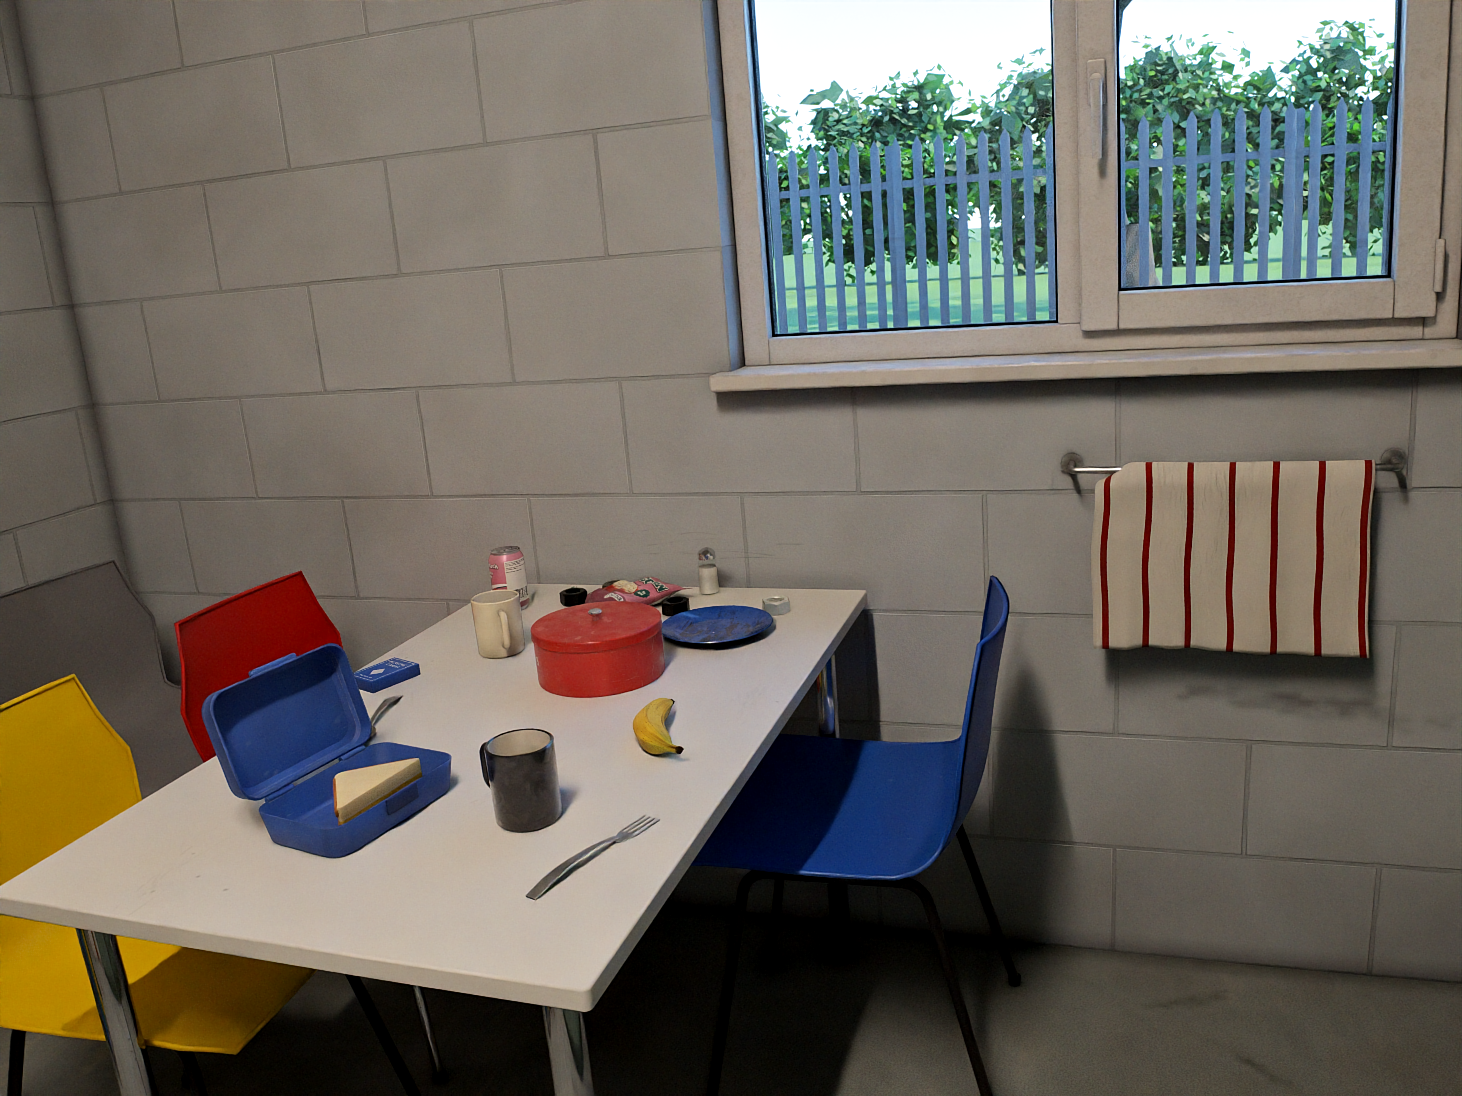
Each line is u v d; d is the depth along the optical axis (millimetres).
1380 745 1951
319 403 2438
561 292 2200
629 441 2238
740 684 1721
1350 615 1846
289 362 2435
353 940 1136
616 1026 2114
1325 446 1855
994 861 2234
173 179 2406
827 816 1896
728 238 2115
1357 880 2024
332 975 2332
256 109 2300
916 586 2136
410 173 2232
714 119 2038
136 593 2749
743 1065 1985
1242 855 2078
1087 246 1938
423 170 2221
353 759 1471
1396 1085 1795
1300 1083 1823
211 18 2277
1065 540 2028
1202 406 1899
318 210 2317
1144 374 1867
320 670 1493
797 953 2290
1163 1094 1830
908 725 2214
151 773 2246
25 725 1701
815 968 2238
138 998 1524
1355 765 1973
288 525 2550
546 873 1235
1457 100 1732
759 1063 1987
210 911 1207
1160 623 1936
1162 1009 2031
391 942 1128
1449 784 1932
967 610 2118
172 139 2380
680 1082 1956
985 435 2023
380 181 2256
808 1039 2038
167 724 2508
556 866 1248
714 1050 1841
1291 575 1853
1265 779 2028
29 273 2470
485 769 1387
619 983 2240
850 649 2210
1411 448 1816
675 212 2089
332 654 1505
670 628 1960
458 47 2133
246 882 1261
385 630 2542
